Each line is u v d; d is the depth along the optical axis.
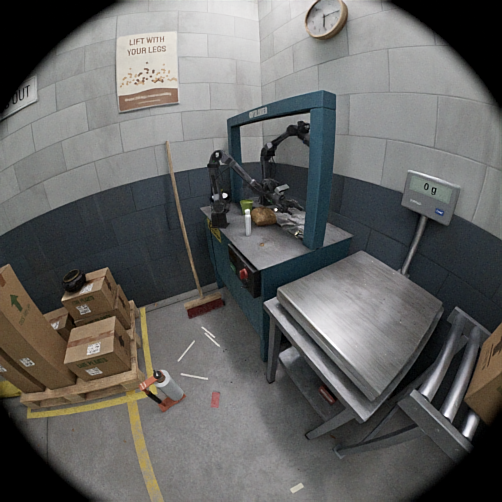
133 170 1.118
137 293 1.577
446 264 0.547
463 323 0.412
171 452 0.678
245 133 1.370
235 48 0.932
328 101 0.518
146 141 1.064
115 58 0.624
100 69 0.617
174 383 0.884
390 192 0.714
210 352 1.287
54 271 1.066
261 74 1.133
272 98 1.159
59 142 0.726
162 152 1.160
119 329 1.057
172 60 0.814
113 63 0.639
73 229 1.050
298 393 1.008
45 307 1.103
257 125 1.375
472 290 0.446
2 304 0.414
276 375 1.127
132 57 0.674
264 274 0.773
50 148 0.703
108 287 1.131
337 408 0.677
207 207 1.449
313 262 0.900
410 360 0.434
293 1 0.517
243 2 0.670
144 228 1.361
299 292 0.632
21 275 0.878
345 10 0.363
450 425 0.189
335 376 0.446
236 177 1.403
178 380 1.086
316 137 0.607
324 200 0.739
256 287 0.818
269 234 1.004
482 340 0.357
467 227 0.433
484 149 0.278
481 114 0.228
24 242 0.825
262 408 0.941
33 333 0.597
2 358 0.416
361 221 0.918
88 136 0.830
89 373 0.822
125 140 0.985
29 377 0.577
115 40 0.535
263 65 1.064
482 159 0.300
